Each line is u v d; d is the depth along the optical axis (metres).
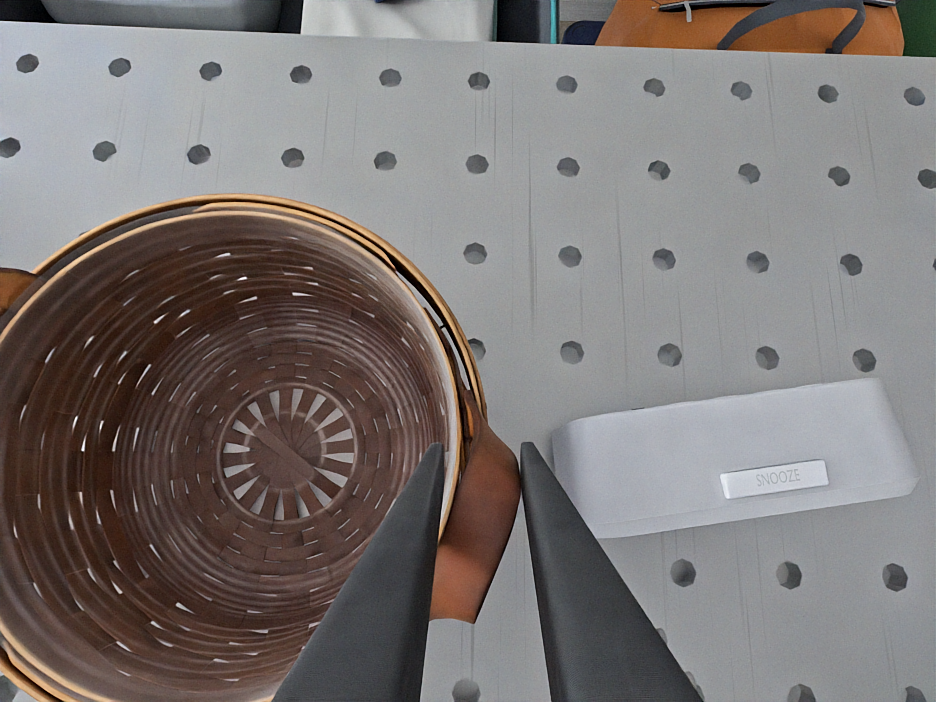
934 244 0.329
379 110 0.338
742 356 0.310
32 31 0.343
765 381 0.308
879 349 0.314
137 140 0.329
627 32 0.878
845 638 0.280
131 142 0.329
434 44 0.350
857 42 0.855
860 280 0.322
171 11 0.692
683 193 0.332
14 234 0.314
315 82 0.341
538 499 0.138
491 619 0.277
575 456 0.233
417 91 0.342
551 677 0.101
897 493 0.225
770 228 0.328
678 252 0.323
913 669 0.278
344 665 0.086
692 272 0.321
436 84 0.343
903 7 1.056
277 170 0.328
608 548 0.286
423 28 0.684
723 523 0.290
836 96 0.352
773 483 0.217
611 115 0.342
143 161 0.326
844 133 0.343
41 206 0.319
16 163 0.324
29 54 0.341
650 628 0.093
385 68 0.345
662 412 0.226
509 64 0.348
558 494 0.140
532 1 0.771
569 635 0.092
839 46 0.838
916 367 0.312
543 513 0.131
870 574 0.287
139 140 0.329
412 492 0.142
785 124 0.344
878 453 0.224
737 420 0.226
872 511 0.294
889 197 0.335
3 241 0.313
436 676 0.271
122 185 0.323
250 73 0.341
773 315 0.316
